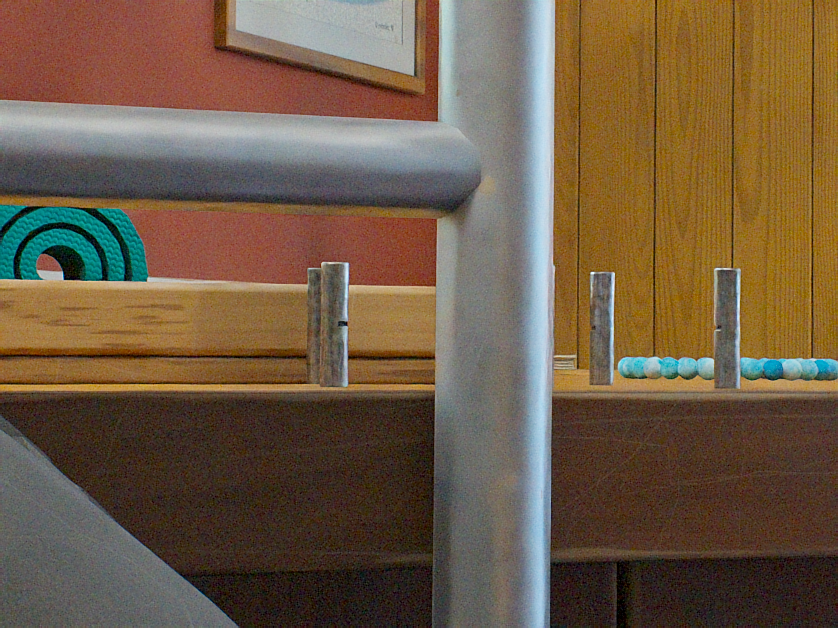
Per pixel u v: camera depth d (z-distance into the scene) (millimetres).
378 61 3281
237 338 544
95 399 451
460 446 455
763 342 3486
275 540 464
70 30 2602
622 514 493
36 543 214
